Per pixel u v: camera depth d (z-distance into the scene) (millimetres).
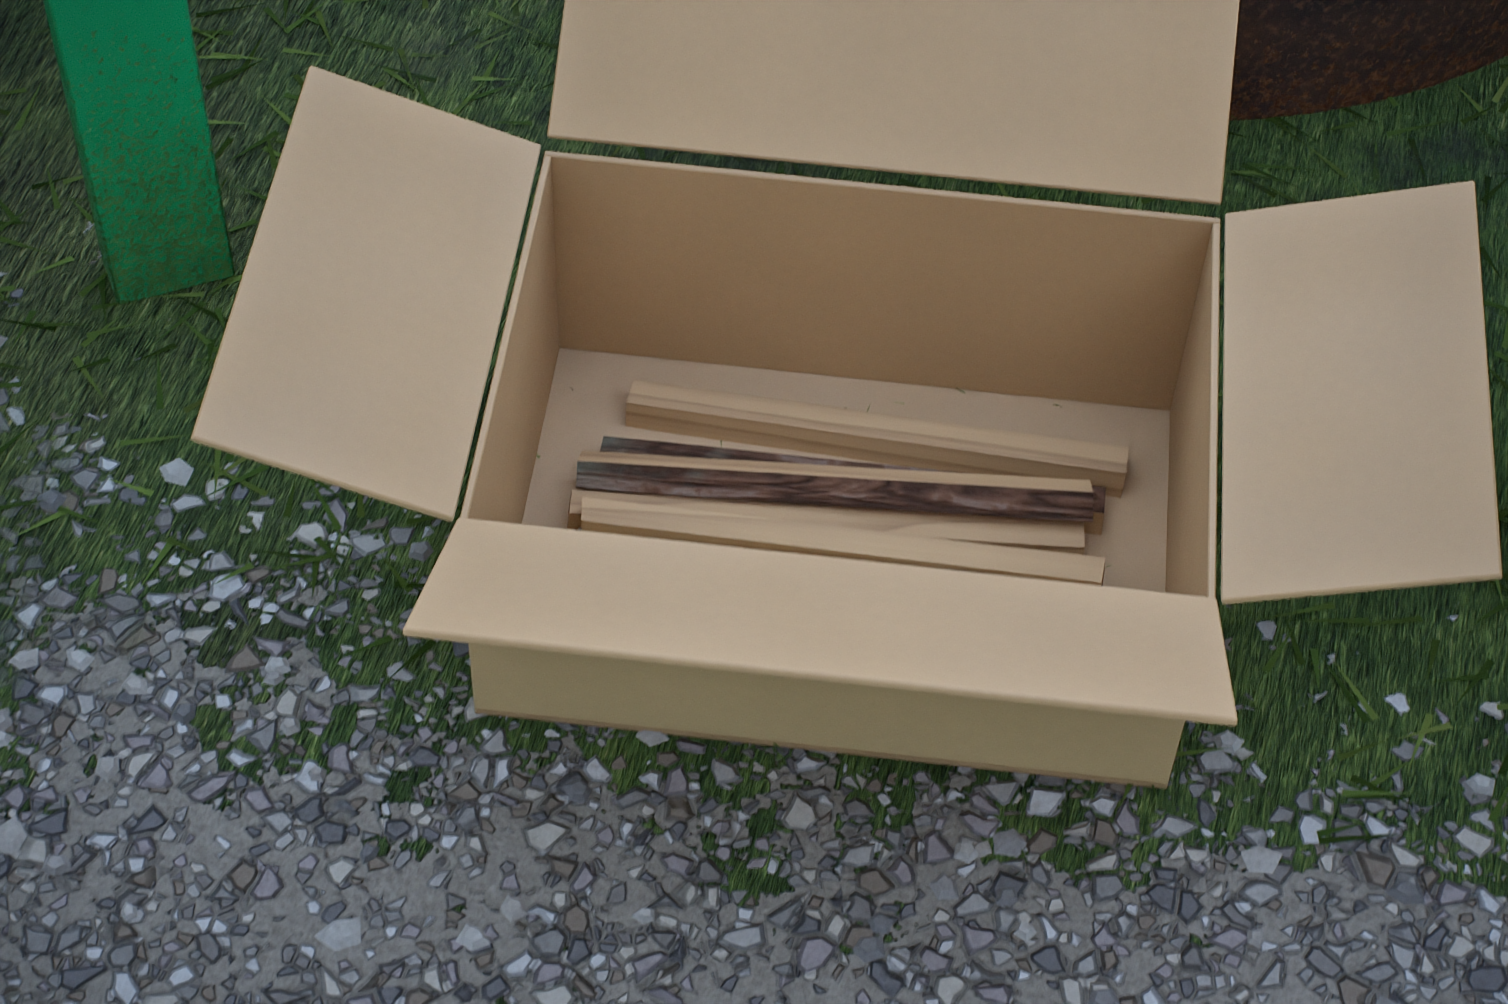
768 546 1465
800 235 1496
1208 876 1387
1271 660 1471
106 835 1383
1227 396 1369
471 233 1414
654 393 1549
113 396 1563
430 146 1438
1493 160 1718
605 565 1263
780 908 1368
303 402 1314
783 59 1469
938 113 1461
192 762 1411
